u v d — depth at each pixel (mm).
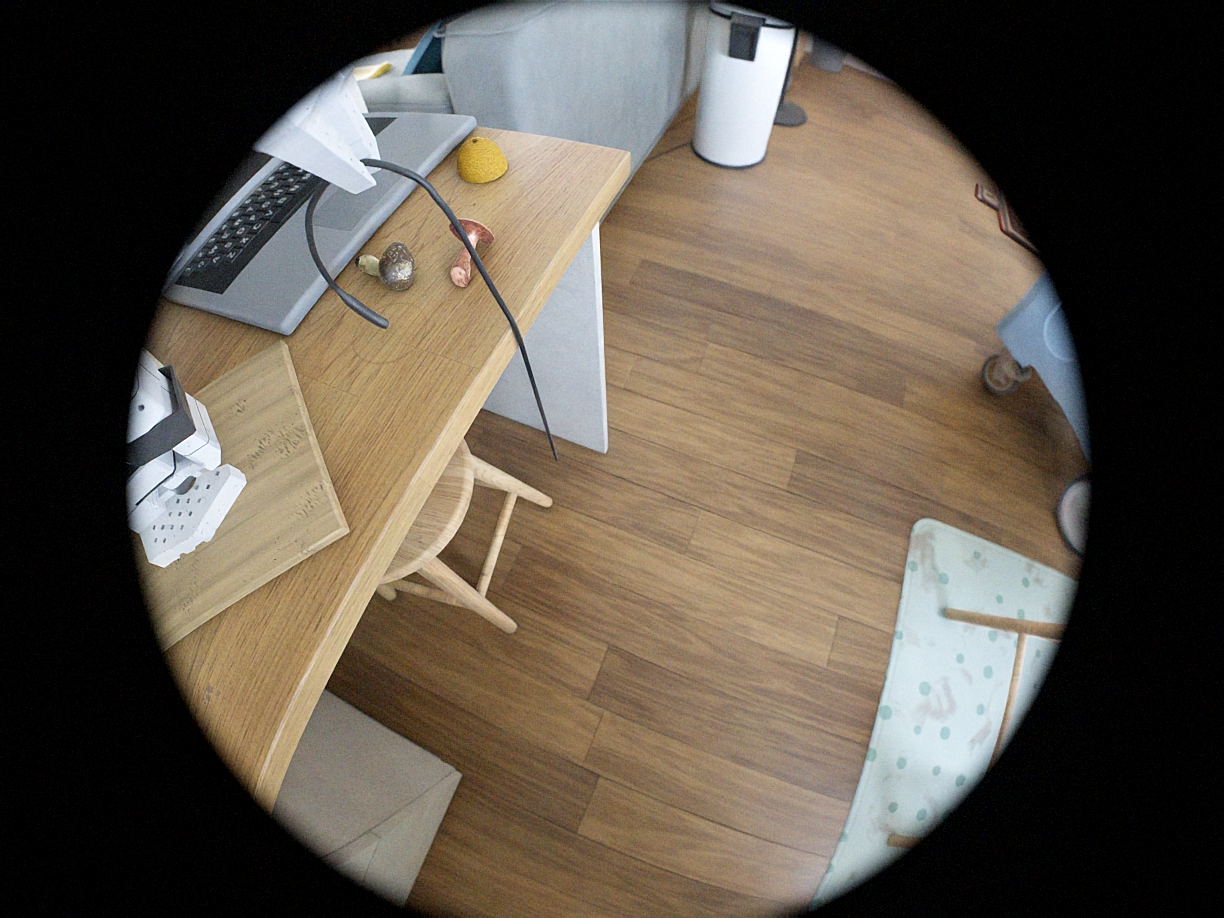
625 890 734
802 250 1387
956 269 1367
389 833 488
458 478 597
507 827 785
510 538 1020
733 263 1361
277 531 250
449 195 387
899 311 1282
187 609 230
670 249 1389
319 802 463
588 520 1034
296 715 226
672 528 1023
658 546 1007
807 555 992
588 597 964
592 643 926
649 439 1116
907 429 1117
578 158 405
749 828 776
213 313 341
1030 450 1086
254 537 249
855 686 876
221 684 222
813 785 802
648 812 795
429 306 330
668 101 1468
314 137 156
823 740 836
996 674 862
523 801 805
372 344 317
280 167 407
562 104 853
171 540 232
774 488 1058
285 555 244
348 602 247
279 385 293
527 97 738
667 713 869
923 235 1435
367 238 359
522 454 1106
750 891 723
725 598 958
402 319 326
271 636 234
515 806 801
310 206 214
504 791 813
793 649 912
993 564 965
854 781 800
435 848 765
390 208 369
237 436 277
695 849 764
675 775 821
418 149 398
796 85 1913
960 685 860
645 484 1068
